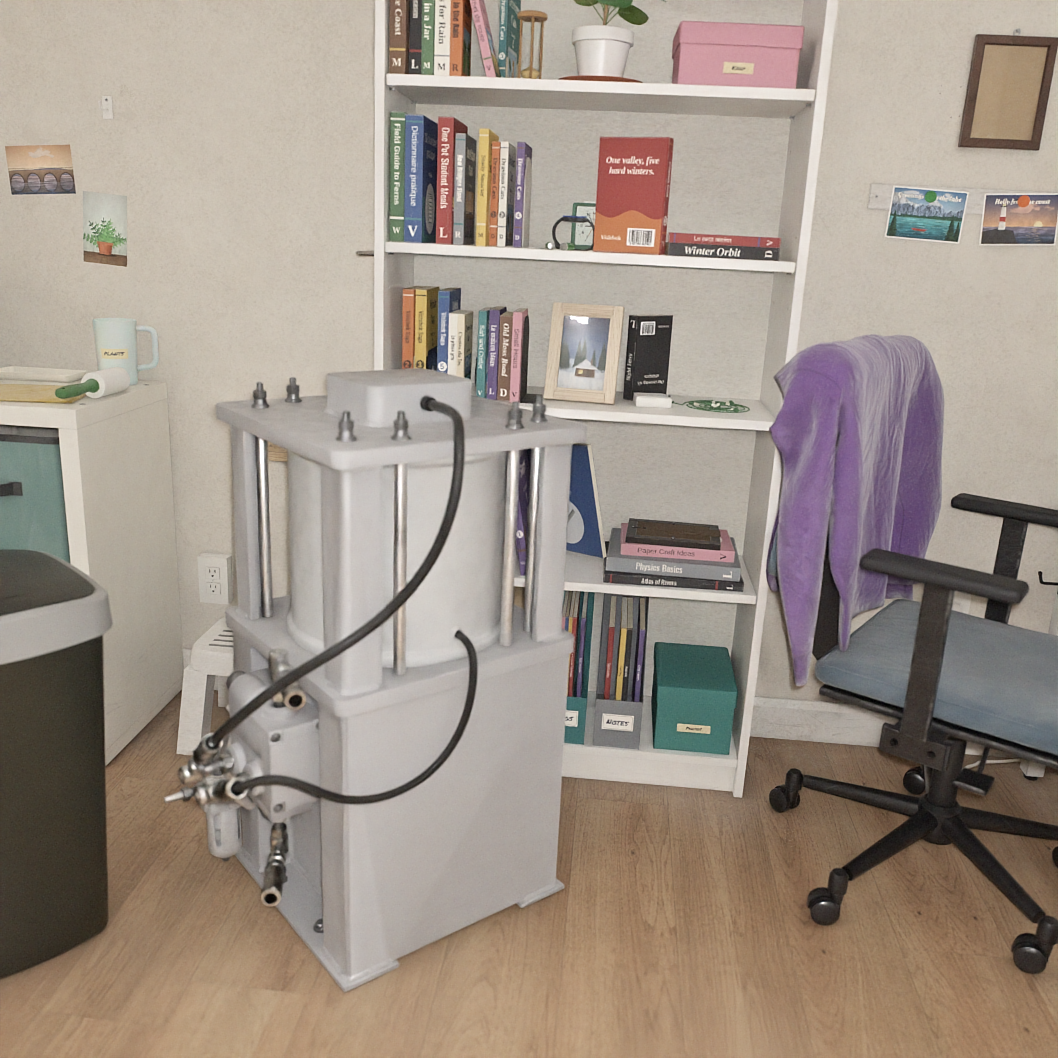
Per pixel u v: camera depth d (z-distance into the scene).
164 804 1.968
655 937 1.660
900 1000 1.543
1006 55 1.906
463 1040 1.427
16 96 2.111
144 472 2.169
